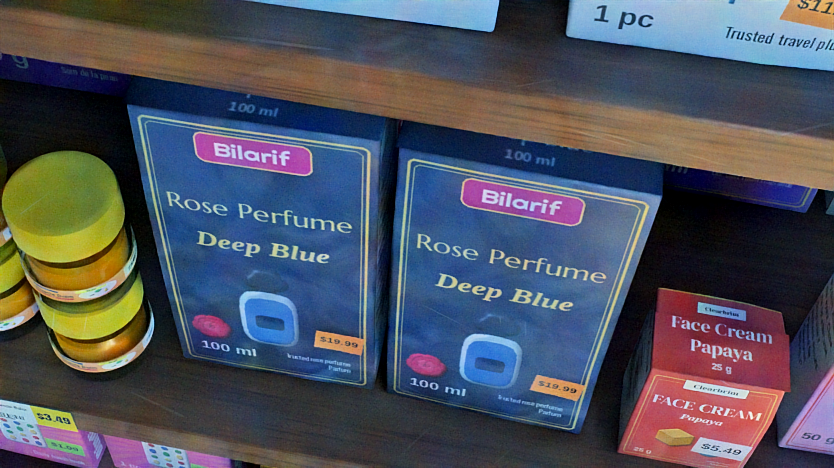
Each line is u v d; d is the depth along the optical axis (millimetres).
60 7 277
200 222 390
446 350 427
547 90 267
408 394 461
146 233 511
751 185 527
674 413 420
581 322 394
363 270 399
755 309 418
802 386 436
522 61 273
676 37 272
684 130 267
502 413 456
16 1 278
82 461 625
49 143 541
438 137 345
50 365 467
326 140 346
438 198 357
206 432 451
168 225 396
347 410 460
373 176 356
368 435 454
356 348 442
